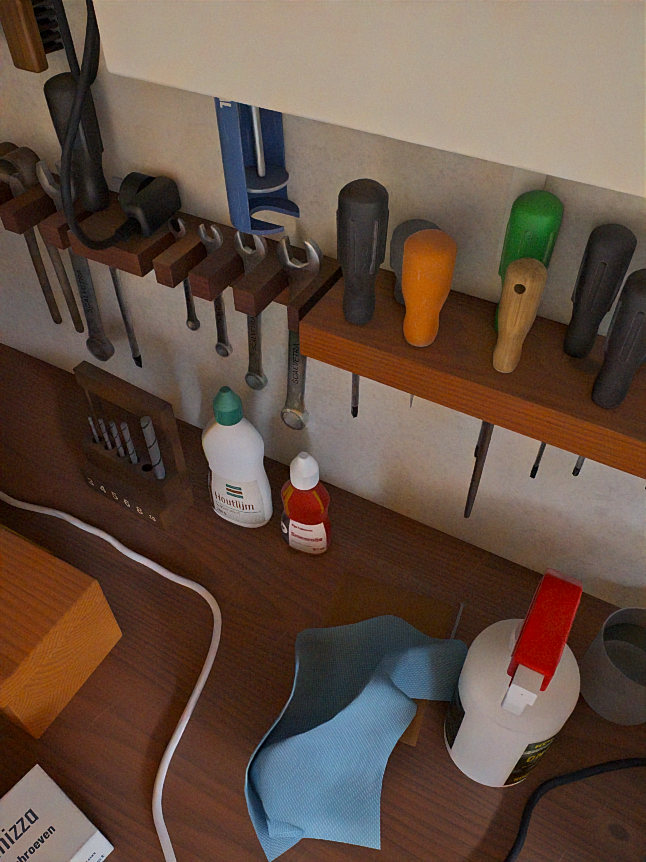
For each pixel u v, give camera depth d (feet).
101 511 2.435
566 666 1.531
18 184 2.096
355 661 2.011
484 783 1.796
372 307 1.584
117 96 1.831
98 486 2.452
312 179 1.702
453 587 2.233
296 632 2.122
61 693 1.918
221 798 1.798
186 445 2.653
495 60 0.643
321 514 2.156
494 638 1.580
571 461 1.890
